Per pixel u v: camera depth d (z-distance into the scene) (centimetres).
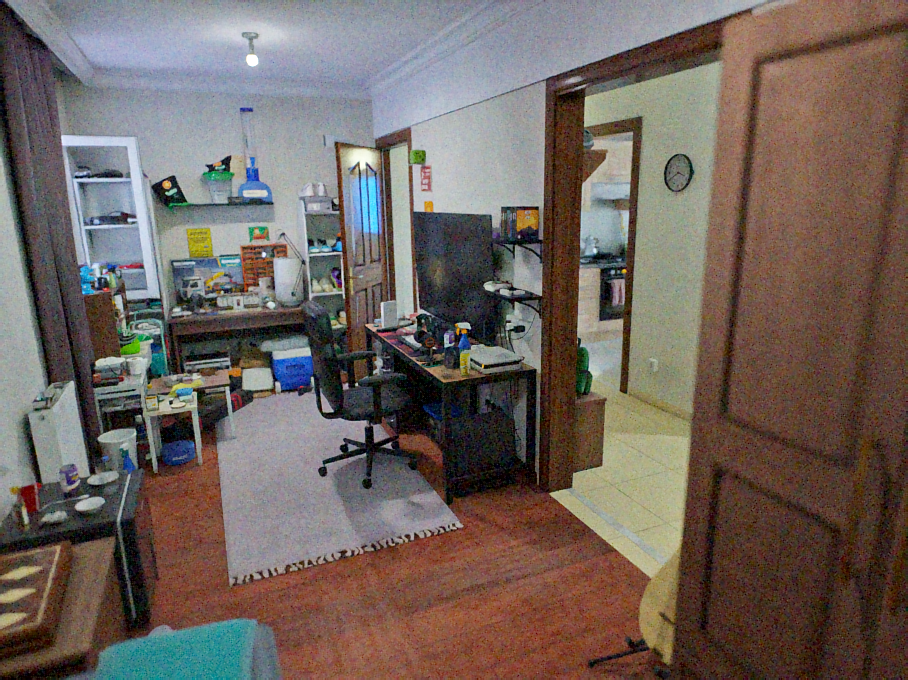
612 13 238.7
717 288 133.8
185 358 506.2
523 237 307.0
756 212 122.4
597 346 653.8
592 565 269.0
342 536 294.5
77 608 179.4
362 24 353.5
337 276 546.0
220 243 530.3
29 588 178.9
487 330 365.3
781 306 119.5
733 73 123.6
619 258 664.9
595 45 250.6
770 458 125.9
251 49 370.1
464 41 359.5
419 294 473.8
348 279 505.5
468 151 380.5
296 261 521.9
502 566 269.4
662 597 194.8
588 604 243.5
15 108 291.6
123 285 463.8
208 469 372.0
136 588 227.8
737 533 136.6
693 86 396.5
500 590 253.1
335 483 349.3
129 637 229.7
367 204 536.9
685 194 413.6
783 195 116.3
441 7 324.3
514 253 339.0
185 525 308.3
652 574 261.9
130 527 222.0
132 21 339.4
